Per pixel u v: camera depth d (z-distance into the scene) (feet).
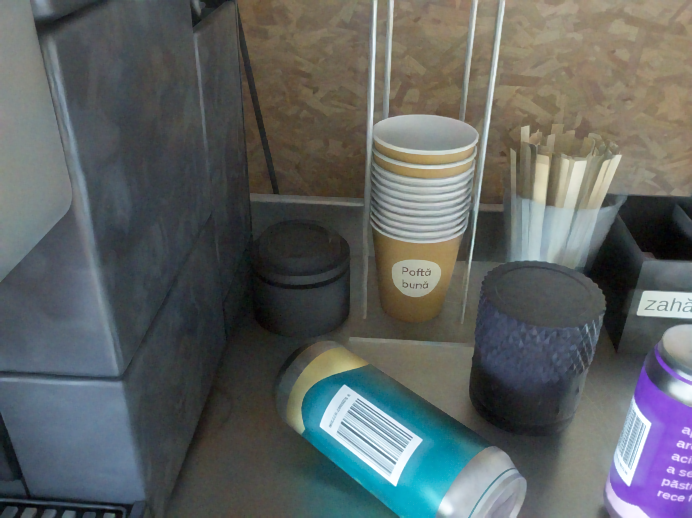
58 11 0.786
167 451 1.281
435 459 1.200
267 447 1.490
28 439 1.126
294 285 1.764
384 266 1.806
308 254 1.752
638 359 1.773
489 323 1.442
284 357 1.760
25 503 1.195
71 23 0.827
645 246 2.049
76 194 0.874
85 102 0.865
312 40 2.240
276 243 1.831
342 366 1.399
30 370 1.044
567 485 1.411
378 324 1.869
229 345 1.800
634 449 1.203
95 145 0.901
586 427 1.557
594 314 1.390
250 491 1.386
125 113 0.998
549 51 2.203
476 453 1.199
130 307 1.056
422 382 1.683
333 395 1.351
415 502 1.197
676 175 2.396
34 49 0.736
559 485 1.411
